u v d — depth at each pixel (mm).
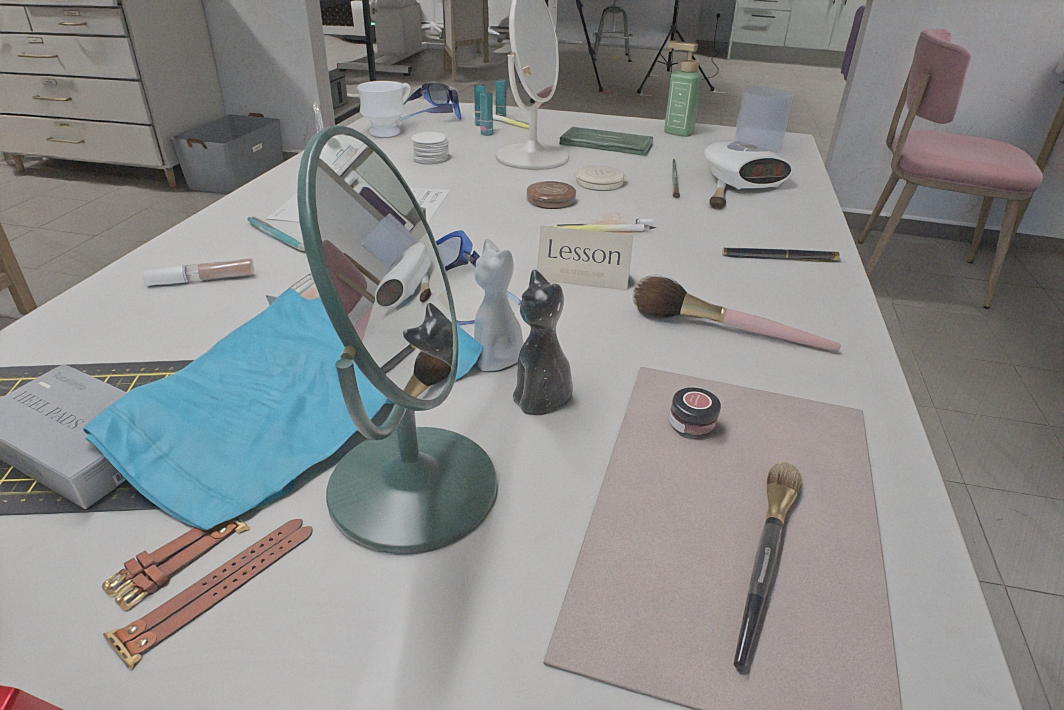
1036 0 2242
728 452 508
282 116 3186
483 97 1150
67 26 2637
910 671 364
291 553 423
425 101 1385
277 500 460
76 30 2637
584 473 490
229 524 436
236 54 3066
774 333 637
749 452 508
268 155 3120
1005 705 348
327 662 363
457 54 5840
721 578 412
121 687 346
